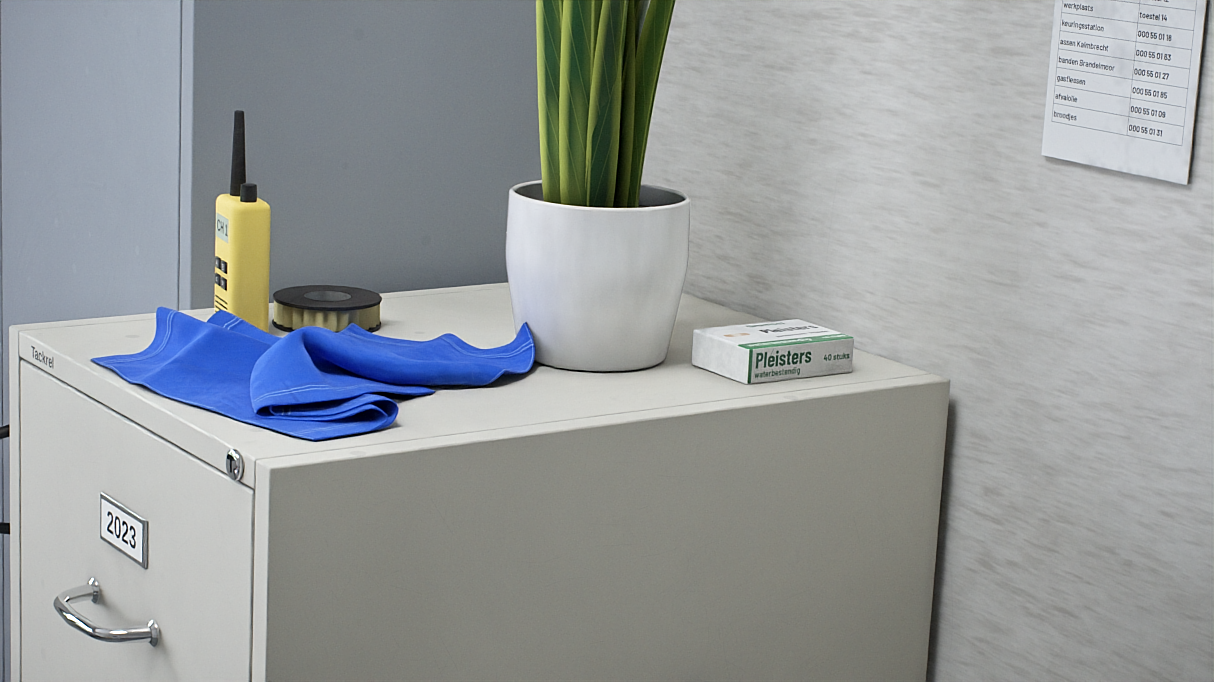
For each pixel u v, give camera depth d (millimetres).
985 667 1976
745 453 1849
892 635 1982
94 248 2275
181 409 1744
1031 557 1921
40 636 1981
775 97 2136
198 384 1797
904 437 1943
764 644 1902
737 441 1841
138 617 1811
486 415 1770
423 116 2210
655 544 1815
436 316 2095
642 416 1790
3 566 2553
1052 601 1905
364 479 1653
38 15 2340
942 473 1978
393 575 1683
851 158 2059
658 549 1818
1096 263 1836
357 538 1660
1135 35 1777
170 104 2110
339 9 2137
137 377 1816
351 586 1665
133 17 2158
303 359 1768
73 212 2310
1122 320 1819
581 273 1886
